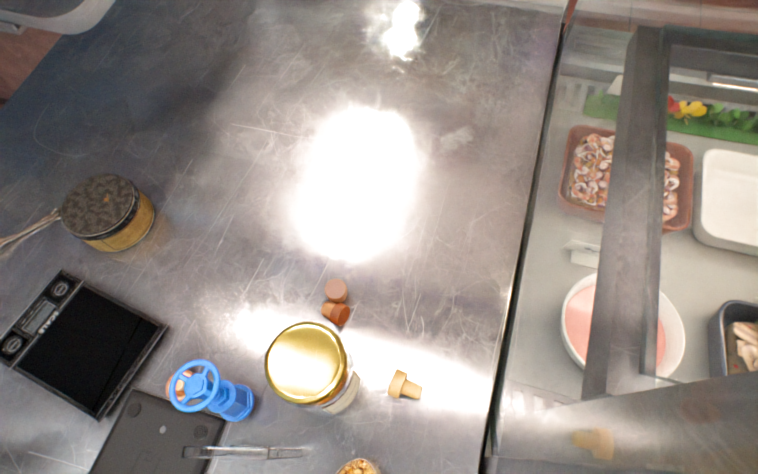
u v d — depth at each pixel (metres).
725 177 0.756
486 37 0.832
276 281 0.645
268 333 0.613
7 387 0.600
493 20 0.850
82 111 0.803
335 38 0.850
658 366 0.566
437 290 0.628
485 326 0.603
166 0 0.921
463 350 0.591
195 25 0.885
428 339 0.599
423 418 0.558
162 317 0.630
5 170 0.754
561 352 0.613
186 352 0.607
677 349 0.554
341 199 0.698
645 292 0.269
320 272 0.648
